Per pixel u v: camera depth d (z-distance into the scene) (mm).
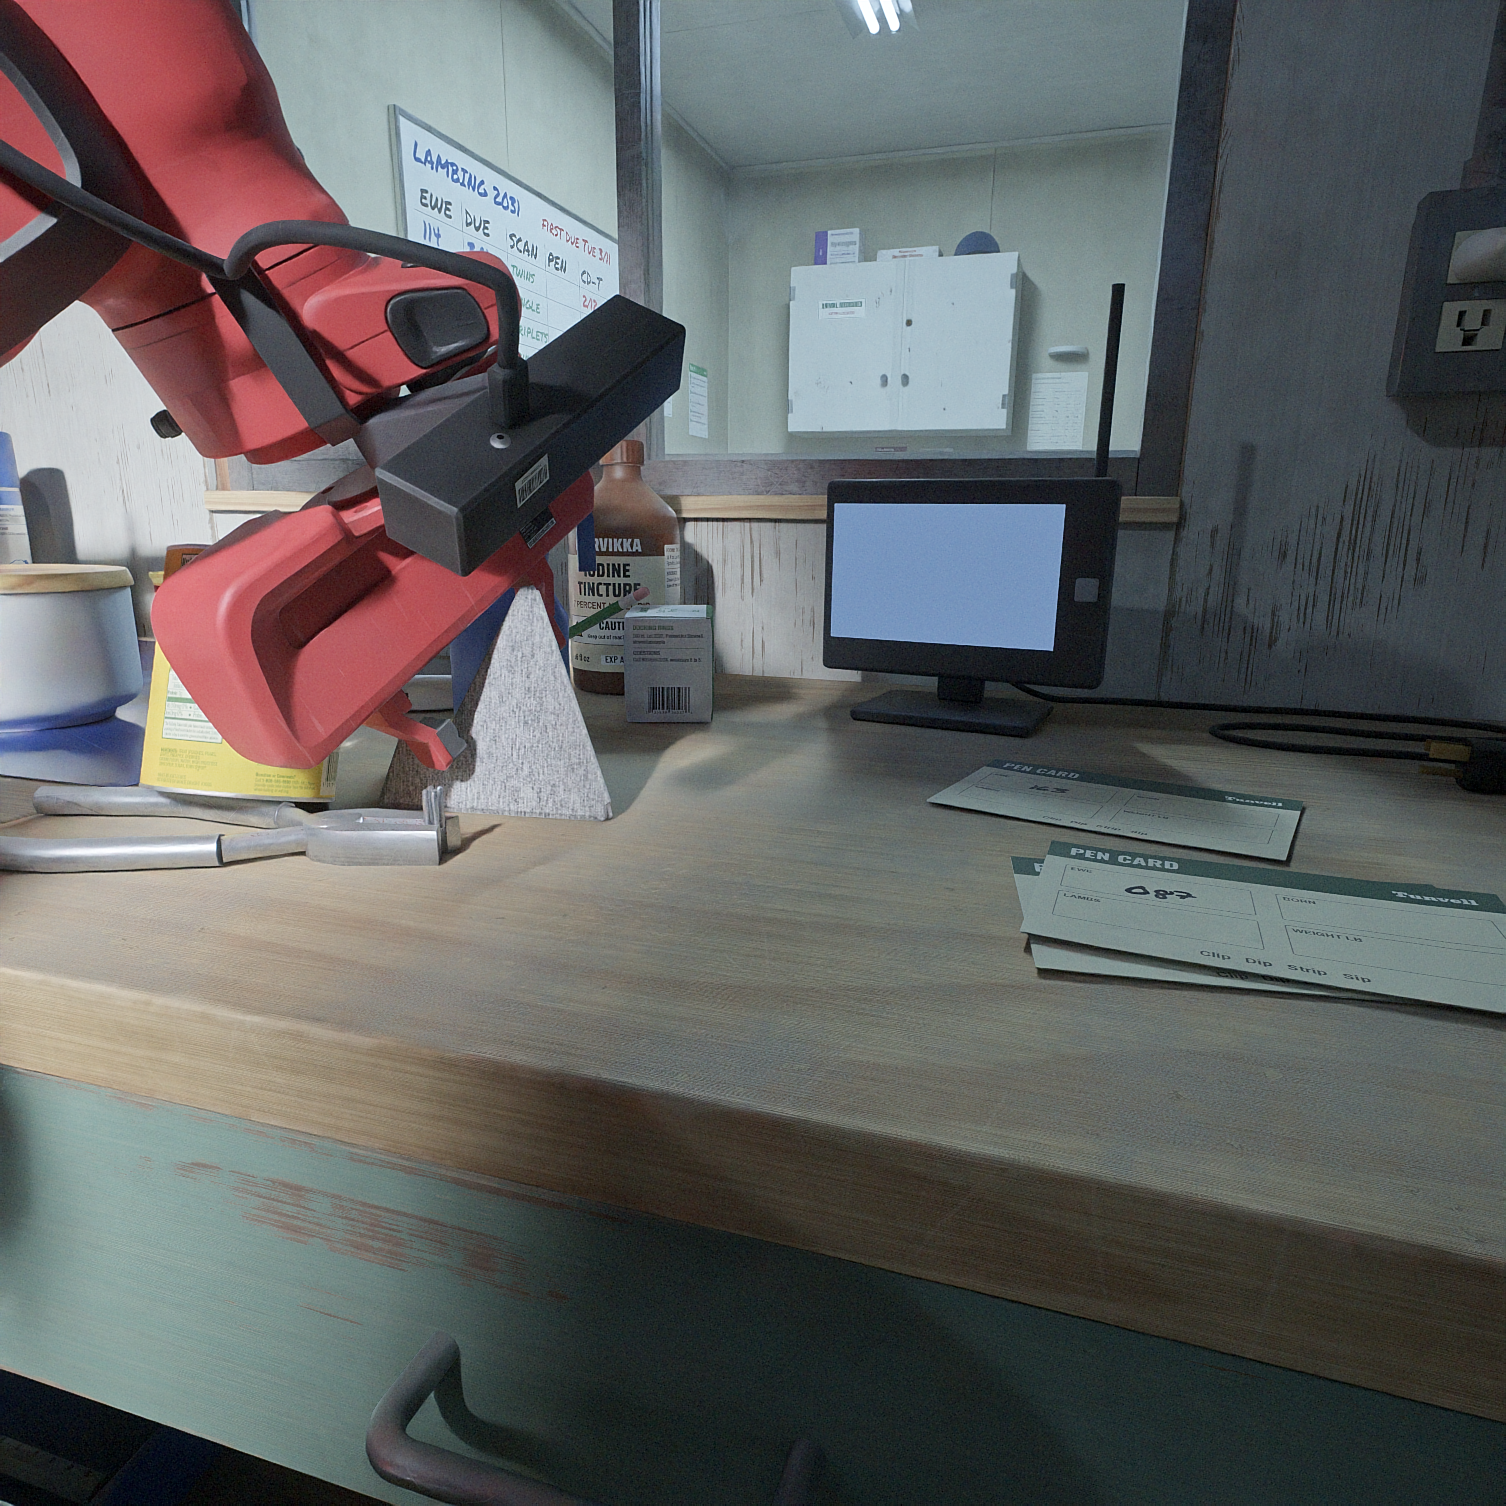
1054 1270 212
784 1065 246
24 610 570
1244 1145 218
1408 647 706
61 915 332
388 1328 297
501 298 266
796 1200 229
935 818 451
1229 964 298
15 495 961
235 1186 304
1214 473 718
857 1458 255
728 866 385
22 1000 296
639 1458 278
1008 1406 238
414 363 344
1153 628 753
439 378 410
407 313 335
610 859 392
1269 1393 217
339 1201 292
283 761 361
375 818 395
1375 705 720
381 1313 297
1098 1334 226
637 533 718
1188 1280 204
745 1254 251
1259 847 411
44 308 279
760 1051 252
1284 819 451
